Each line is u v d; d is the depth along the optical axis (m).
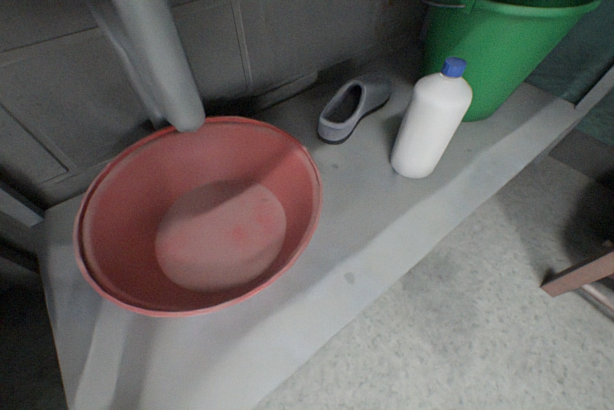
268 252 0.455
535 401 0.477
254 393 0.345
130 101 0.507
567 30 0.475
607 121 0.683
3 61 0.379
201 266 0.442
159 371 0.360
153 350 0.375
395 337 0.538
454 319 0.556
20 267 0.533
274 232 0.477
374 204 0.512
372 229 0.481
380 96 0.649
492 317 0.557
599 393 0.482
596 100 0.632
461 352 0.522
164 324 0.394
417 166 0.515
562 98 0.730
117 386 0.351
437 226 0.483
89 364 0.366
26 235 0.551
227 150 0.517
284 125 0.648
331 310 0.403
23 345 0.537
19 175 0.473
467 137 0.617
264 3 0.541
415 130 0.465
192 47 0.513
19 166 0.465
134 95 0.505
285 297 0.414
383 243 0.465
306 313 0.401
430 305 0.572
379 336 0.539
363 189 0.533
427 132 0.454
